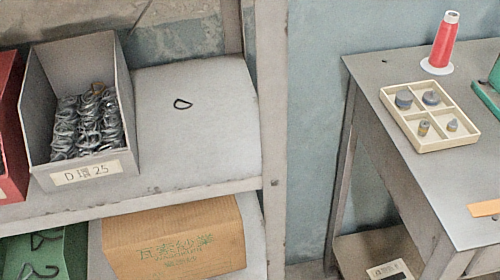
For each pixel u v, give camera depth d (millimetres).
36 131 603
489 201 606
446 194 619
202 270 870
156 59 805
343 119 1021
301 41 835
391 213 1378
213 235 789
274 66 464
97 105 665
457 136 690
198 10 746
